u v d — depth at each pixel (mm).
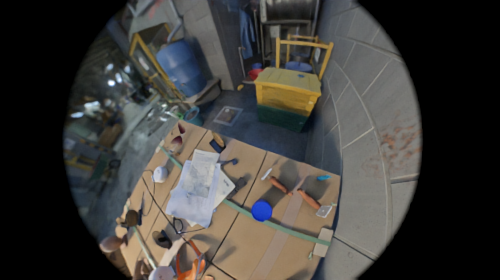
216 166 387
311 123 1013
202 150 453
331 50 551
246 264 181
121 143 2193
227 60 1348
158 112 2326
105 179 1312
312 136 868
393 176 87
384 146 130
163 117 2037
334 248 144
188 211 294
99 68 3452
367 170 171
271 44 2237
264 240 220
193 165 416
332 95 551
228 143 444
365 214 121
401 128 85
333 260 119
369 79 191
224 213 291
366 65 194
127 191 1090
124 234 239
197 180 367
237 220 272
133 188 1106
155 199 350
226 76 1617
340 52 398
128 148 1834
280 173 333
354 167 233
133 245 210
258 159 379
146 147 1592
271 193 303
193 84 1319
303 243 186
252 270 166
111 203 981
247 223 262
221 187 338
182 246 227
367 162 180
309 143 906
